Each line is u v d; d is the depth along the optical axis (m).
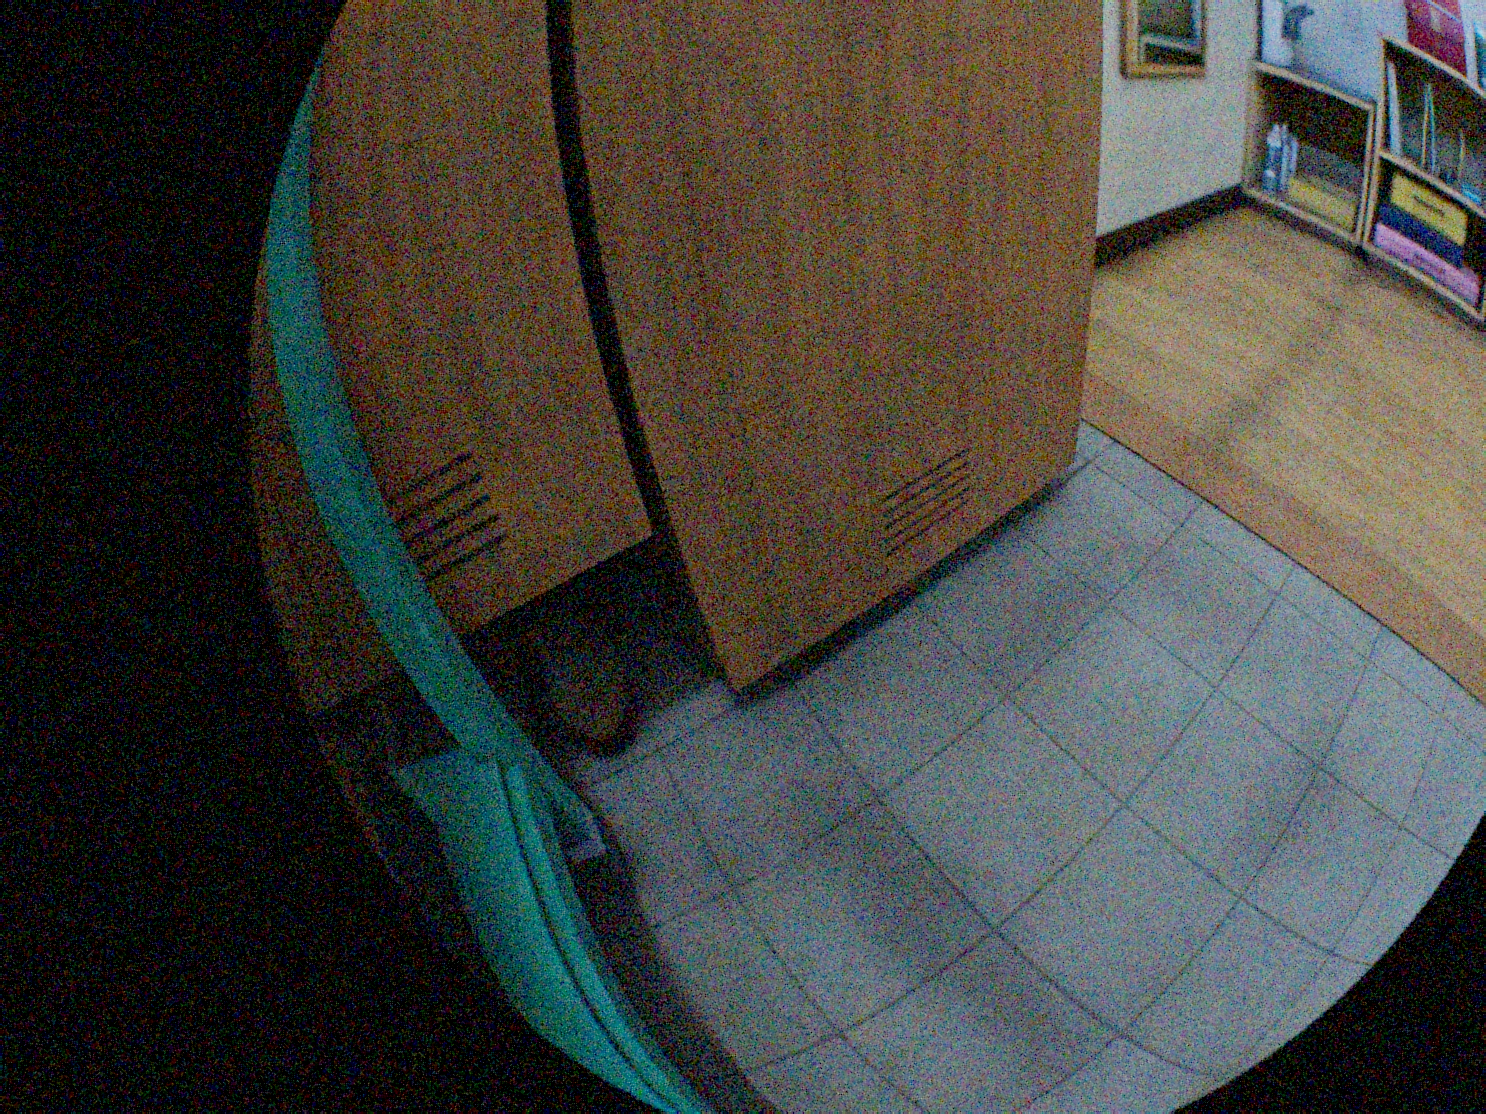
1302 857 0.367
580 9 0.252
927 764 0.518
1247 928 0.328
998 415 0.626
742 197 0.370
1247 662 0.564
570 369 0.333
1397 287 1.339
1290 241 1.551
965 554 0.726
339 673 0.227
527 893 0.204
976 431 0.612
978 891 0.415
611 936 0.342
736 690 0.528
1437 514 0.671
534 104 0.258
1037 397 0.660
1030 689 0.577
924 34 0.404
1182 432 0.879
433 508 0.287
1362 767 0.418
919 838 0.459
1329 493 0.749
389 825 0.134
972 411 0.596
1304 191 1.598
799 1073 0.261
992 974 0.349
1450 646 0.482
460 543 0.308
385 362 0.238
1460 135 1.124
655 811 0.462
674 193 0.339
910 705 0.571
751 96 0.345
